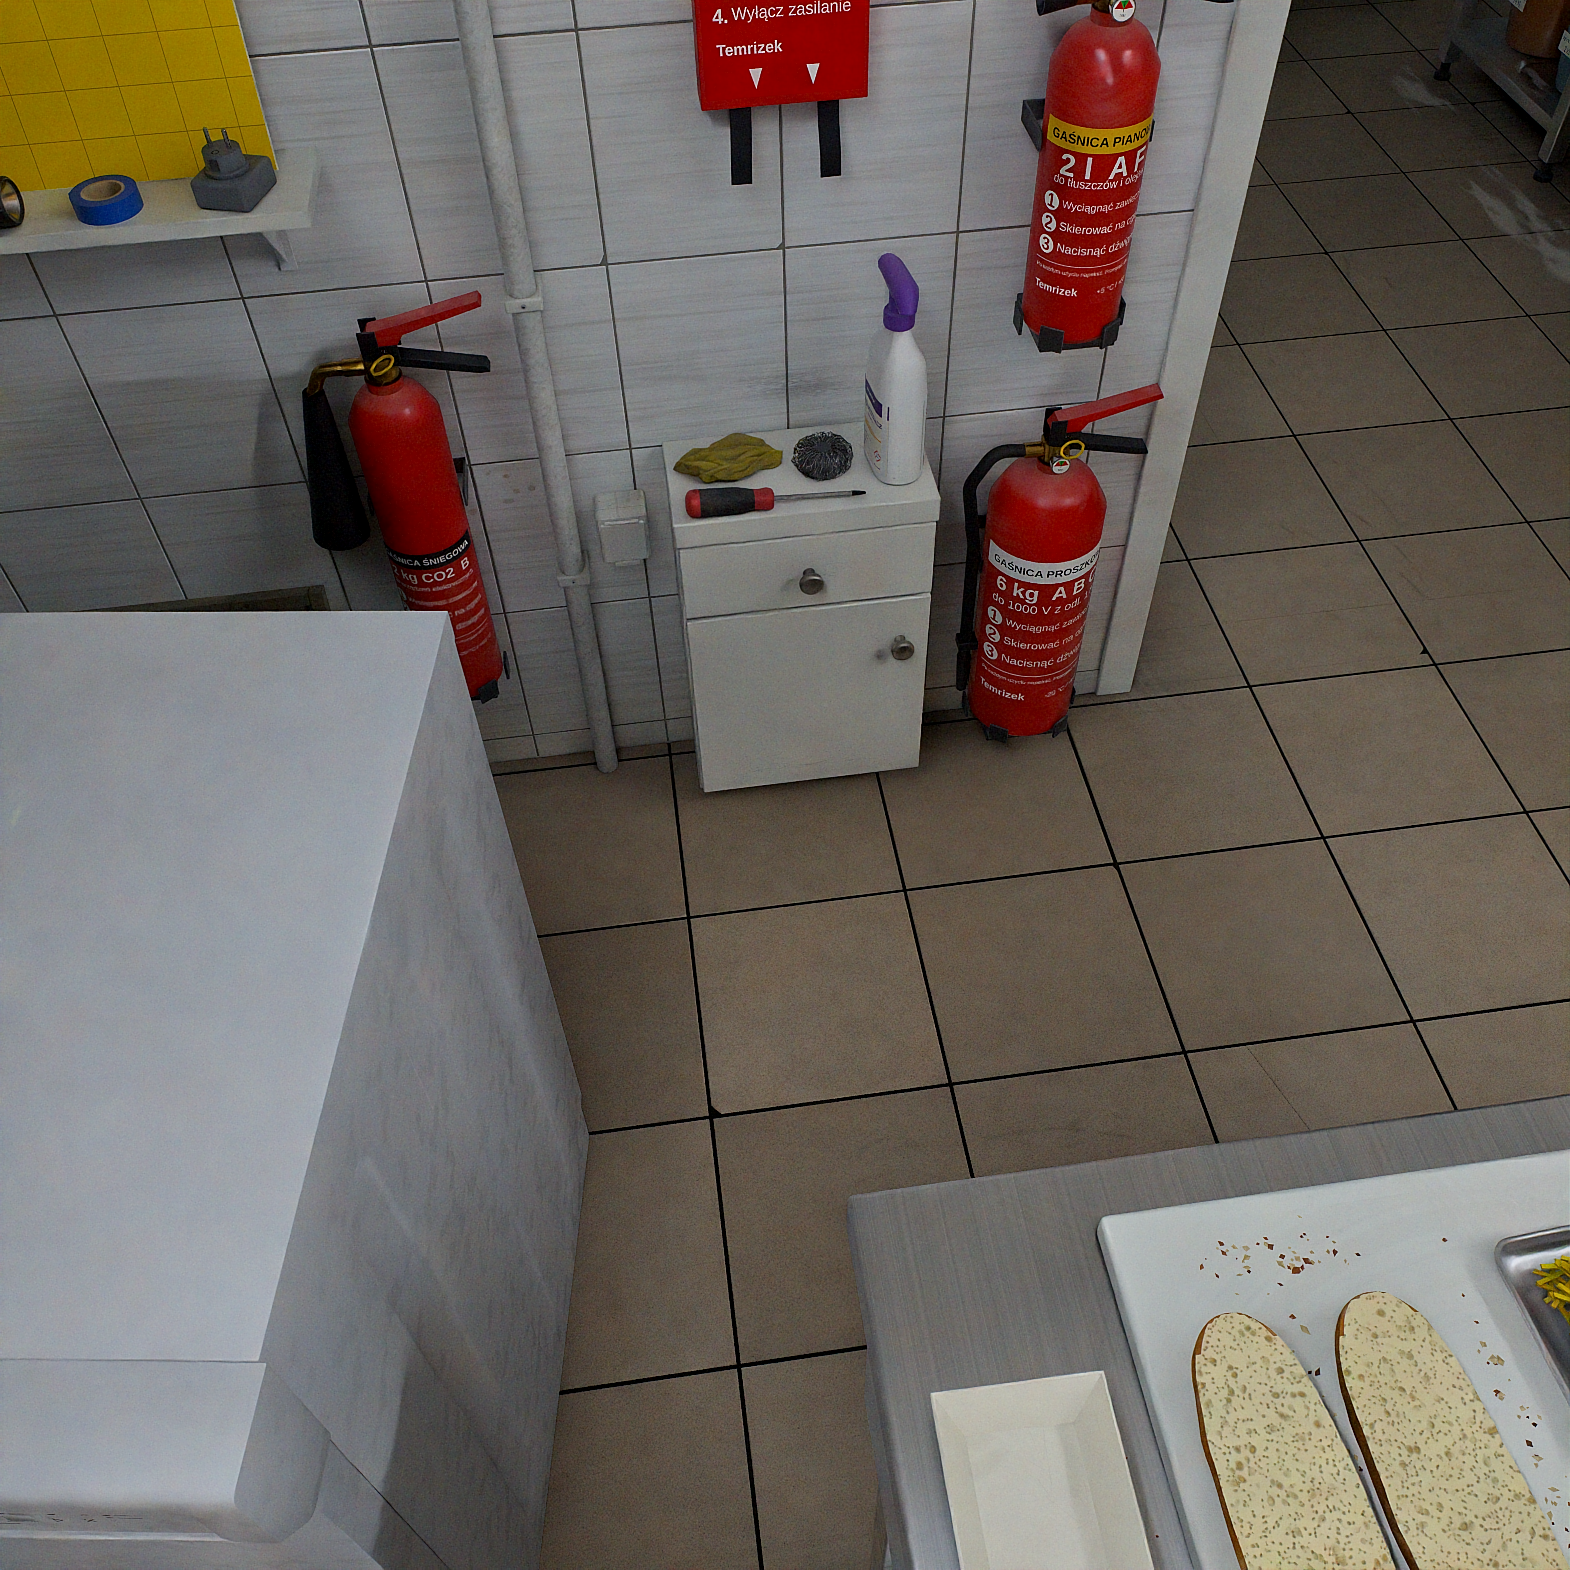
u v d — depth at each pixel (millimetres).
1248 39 1481
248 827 974
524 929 1389
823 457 1689
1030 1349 731
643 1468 1517
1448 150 3363
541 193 1514
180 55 1334
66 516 1736
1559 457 2600
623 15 1390
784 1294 1635
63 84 1336
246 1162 813
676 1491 1501
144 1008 882
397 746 1019
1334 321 2905
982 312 1697
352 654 1081
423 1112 1042
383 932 949
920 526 1711
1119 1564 656
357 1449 896
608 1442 1535
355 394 1664
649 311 1636
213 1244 782
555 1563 1460
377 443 1582
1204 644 2306
